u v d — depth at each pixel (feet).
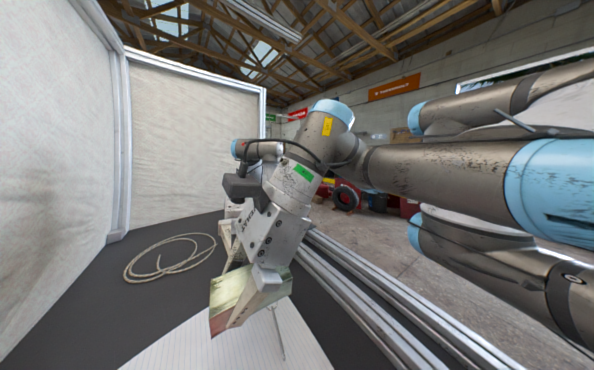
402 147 0.544
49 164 1.145
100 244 1.877
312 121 0.635
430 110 0.927
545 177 0.322
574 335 0.713
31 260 1.113
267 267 0.562
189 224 2.384
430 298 4.058
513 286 0.766
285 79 17.117
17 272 1.053
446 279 4.671
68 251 1.395
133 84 2.260
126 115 2.128
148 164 2.355
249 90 3.110
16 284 1.065
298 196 0.579
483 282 0.832
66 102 1.295
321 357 0.960
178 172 2.562
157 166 2.412
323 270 1.356
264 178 1.564
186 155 2.618
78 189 1.420
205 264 1.582
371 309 1.106
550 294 0.718
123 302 1.285
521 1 10.344
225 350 0.978
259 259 0.531
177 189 2.561
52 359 1.067
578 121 0.452
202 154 2.754
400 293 1.215
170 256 1.710
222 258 1.659
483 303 4.203
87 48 1.632
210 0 14.275
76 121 1.386
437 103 0.916
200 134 2.729
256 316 1.127
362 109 16.033
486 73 10.401
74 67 1.418
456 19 11.417
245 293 0.552
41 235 1.143
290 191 0.579
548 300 0.720
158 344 1.030
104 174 1.834
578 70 0.657
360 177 0.660
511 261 0.779
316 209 9.008
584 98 0.518
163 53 19.478
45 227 1.161
